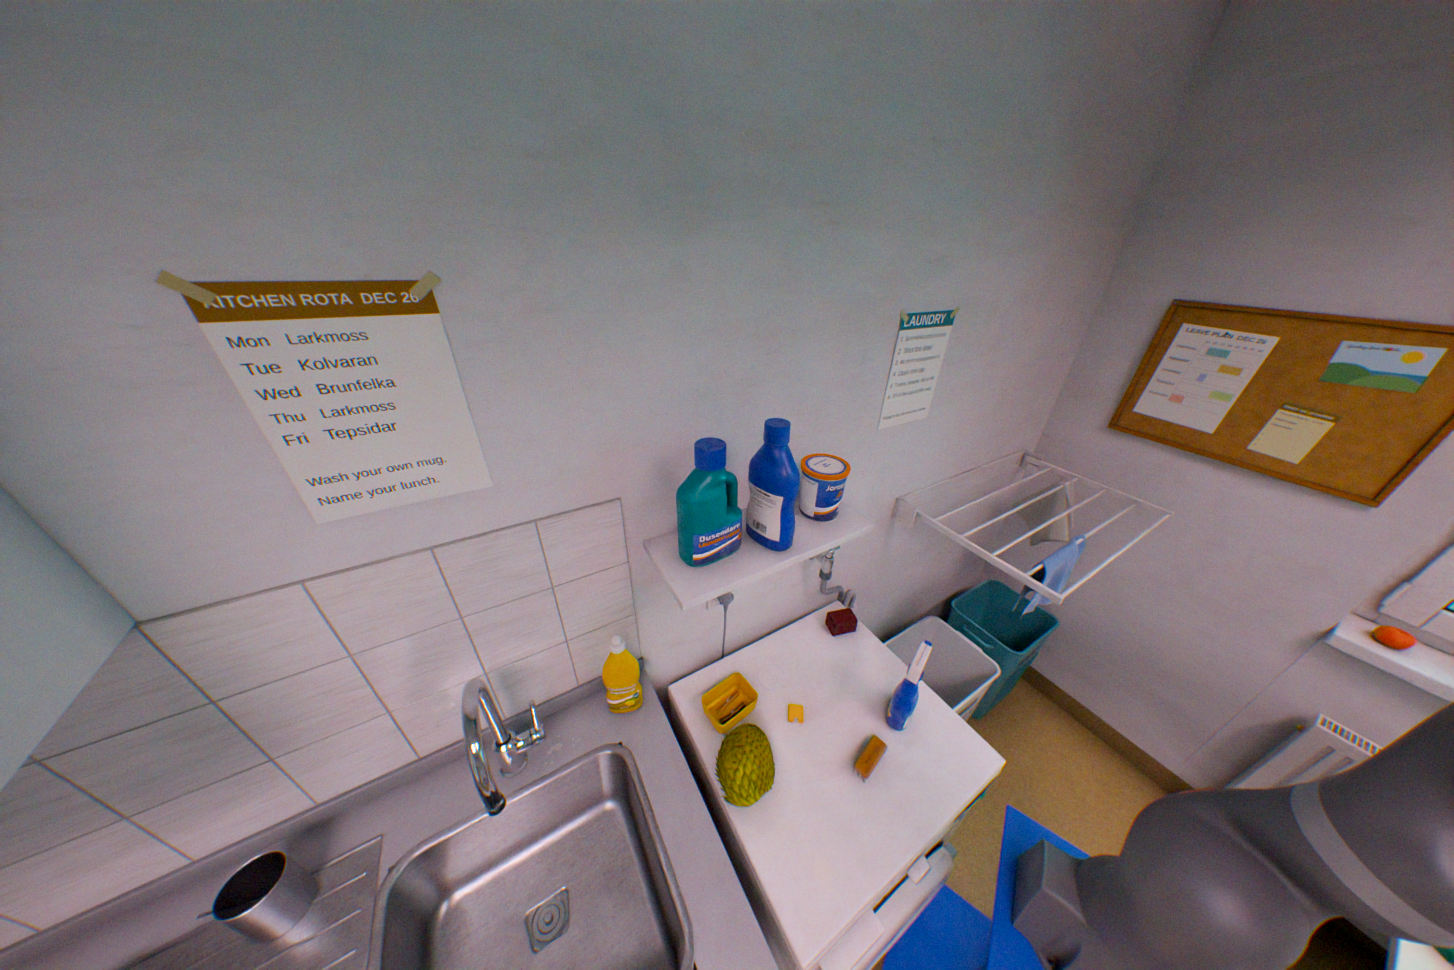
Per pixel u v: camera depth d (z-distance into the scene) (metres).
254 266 0.430
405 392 0.540
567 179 0.533
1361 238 1.016
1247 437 1.239
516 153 0.497
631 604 0.913
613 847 0.849
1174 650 1.514
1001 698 1.913
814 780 0.880
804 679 1.083
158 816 0.603
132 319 0.404
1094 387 1.536
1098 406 1.539
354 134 0.426
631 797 0.862
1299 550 1.212
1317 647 1.225
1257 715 1.368
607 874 0.812
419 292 0.503
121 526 0.462
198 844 0.651
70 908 0.596
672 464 0.816
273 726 0.632
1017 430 1.586
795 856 0.769
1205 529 1.371
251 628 0.561
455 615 0.707
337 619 0.613
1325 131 1.024
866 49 0.658
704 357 0.749
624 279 0.621
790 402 0.907
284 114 0.398
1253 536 1.283
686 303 0.687
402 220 0.471
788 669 1.107
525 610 0.776
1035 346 1.370
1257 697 1.358
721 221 0.658
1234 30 1.101
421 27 0.418
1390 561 1.086
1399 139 0.948
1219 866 0.549
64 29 0.327
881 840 0.795
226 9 0.359
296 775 0.685
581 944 0.731
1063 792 1.620
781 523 0.802
